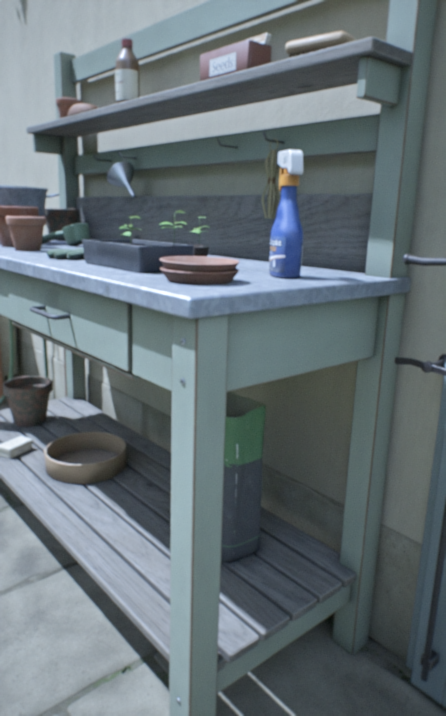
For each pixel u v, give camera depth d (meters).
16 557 1.556
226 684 0.990
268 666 1.205
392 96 0.961
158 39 1.552
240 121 1.406
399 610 1.220
